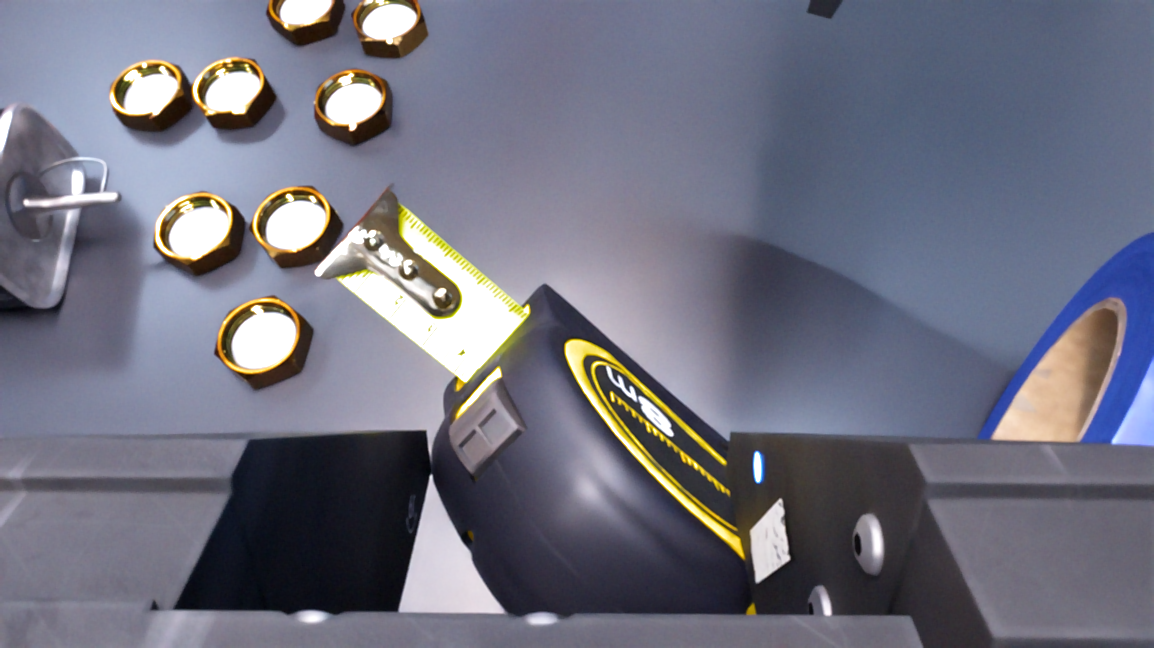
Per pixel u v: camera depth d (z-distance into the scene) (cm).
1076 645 6.1
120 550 6.7
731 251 32.0
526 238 32.7
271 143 35.4
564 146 34.6
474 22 37.9
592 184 33.7
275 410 30.0
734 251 32.0
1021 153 33.3
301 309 31.7
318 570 9.6
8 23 39.3
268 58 37.5
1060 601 6.3
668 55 36.5
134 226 33.8
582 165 34.1
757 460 13.8
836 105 34.8
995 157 33.3
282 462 8.4
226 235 32.1
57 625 5.7
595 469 14.3
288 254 31.7
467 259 32.4
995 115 34.2
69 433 29.9
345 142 35.2
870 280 31.1
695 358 30.1
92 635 5.6
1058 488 7.2
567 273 31.9
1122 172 32.7
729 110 35.0
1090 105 34.2
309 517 9.3
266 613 5.8
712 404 29.3
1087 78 34.9
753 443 14.2
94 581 6.4
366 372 30.4
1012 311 30.3
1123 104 34.2
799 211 32.6
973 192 32.6
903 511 7.6
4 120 30.3
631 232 32.6
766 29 36.9
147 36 38.5
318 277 32.3
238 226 32.9
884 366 29.6
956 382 29.2
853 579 9.0
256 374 29.4
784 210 32.7
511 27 37.7
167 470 7.2
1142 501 7.2
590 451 14.4
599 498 14.1
